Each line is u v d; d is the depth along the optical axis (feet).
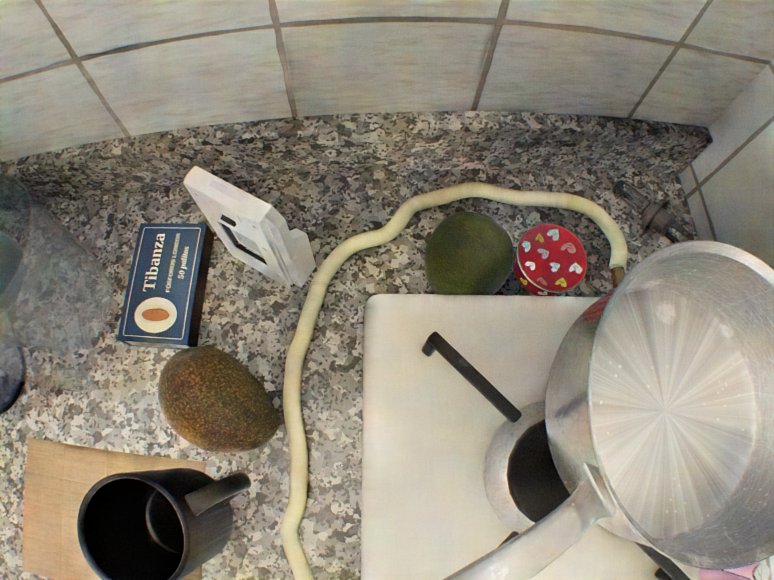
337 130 1.245
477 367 1.080
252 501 1.181
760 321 0.855
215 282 1.353
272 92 1.156
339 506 1.183
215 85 1.104
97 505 0.899
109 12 0.815
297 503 1.141
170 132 1.239
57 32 0.828
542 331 1.106
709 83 1.099
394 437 1.032
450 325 1.107
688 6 0.848
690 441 0.890
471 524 0.978
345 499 1.189
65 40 0.857
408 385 1.066
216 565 1.127
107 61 0.953
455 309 1.119
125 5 0.808
